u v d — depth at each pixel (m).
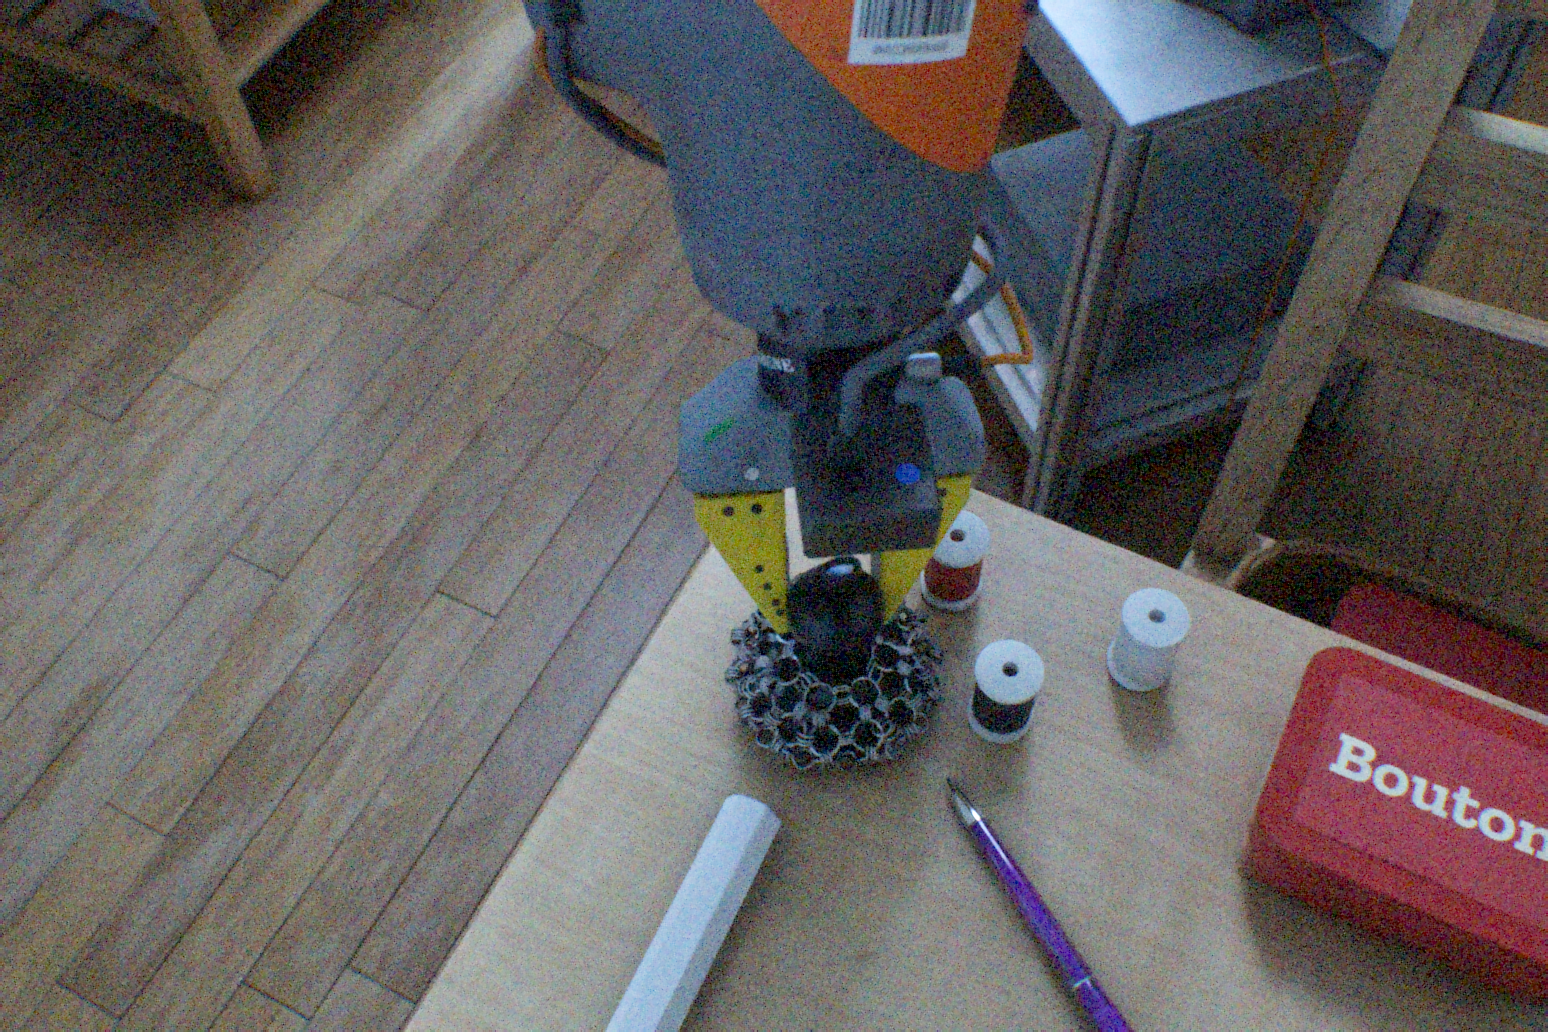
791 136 0.417
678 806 0.617
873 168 0.425
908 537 0.454
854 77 0.402
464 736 1.448
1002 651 0.605
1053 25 1.137
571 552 1.560
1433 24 0.685
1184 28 1.130
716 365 1.693
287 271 1.789
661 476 1.611
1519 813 0.556
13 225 1.843
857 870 0.601
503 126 1.918
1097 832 0.607
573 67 0.448
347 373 1.701
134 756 1.445
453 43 2.010
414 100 1.951
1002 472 1.603
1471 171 0.733
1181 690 0.641
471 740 1.445
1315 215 1.798
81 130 1.933
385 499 1.603
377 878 1.371
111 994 1.319
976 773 0.622
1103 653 0.652
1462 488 1.577
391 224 1.827
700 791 0.621
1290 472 1.594
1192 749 0.626
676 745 0.633
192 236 1.825
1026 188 1.487
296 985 1.319
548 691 1.472
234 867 1.381
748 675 0.650
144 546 1.578
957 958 0.580
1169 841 0.604
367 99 1.953
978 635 0.658
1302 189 1.822
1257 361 1.488
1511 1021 0.562
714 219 0.453
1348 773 0.567
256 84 1.974
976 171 0.452
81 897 1.369
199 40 1.661
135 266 1.800
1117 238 1.179
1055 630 0.658
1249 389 1.483
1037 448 1.461
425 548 1.568
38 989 1.323
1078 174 1.496
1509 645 0.817
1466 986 0.570
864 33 0.392
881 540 0.454
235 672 1.492
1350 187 0.764
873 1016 0.569
